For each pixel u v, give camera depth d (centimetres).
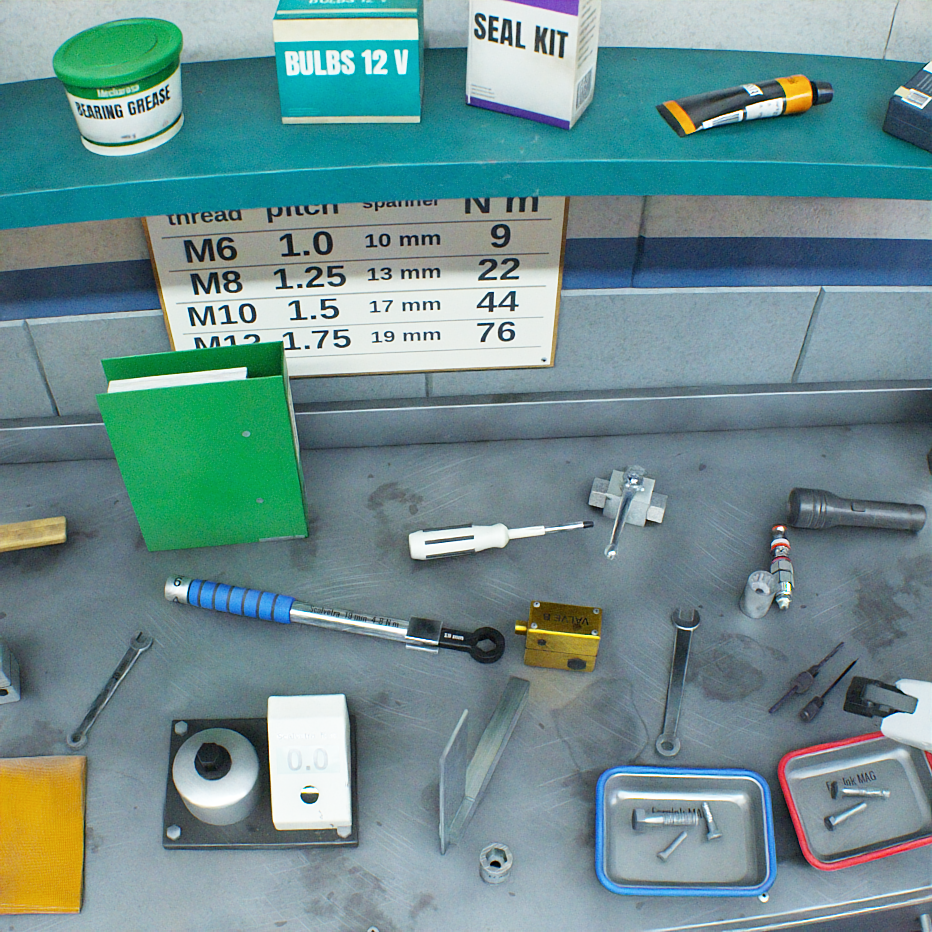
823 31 86.3
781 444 121.2
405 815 91.0
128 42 72.9
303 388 116.1
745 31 86.3
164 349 110.2
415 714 97.9
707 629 104.2
